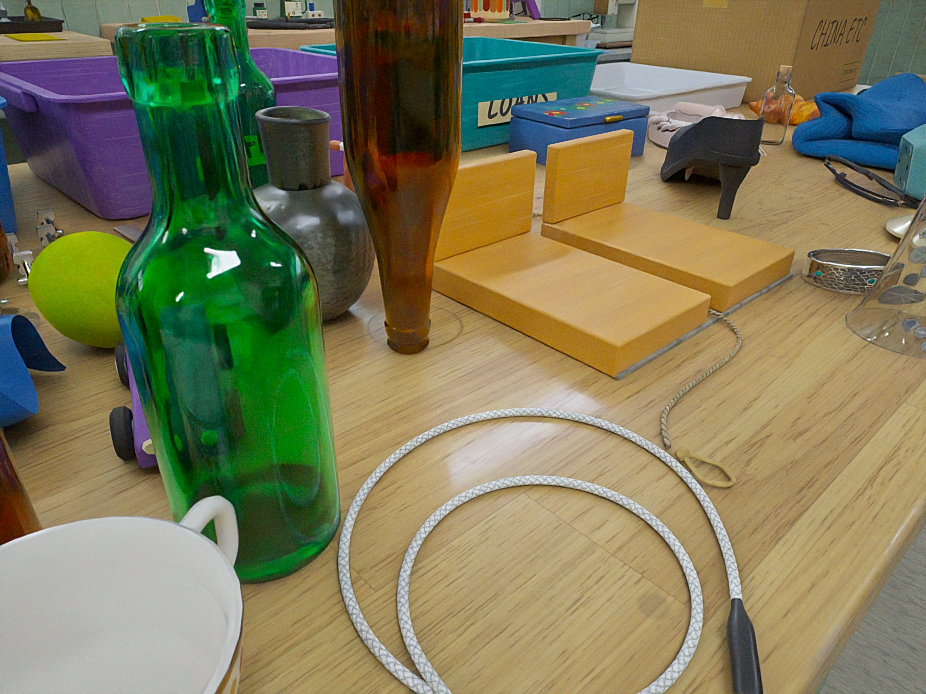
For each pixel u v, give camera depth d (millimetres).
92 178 566
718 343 416
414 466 307
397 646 224
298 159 374
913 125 852
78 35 1760
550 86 899
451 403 352
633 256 492
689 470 308
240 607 165
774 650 226
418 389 364
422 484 296
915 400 364
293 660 219
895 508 288
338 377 373
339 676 214
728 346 413
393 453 308
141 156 577
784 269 502
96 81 755
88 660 198
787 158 857
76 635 196
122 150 564
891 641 1221
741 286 455
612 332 379
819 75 1278
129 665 200
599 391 365
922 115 900
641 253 490
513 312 421
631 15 3514
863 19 1342
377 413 343
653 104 1012
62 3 2060
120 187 577
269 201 381
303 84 653
